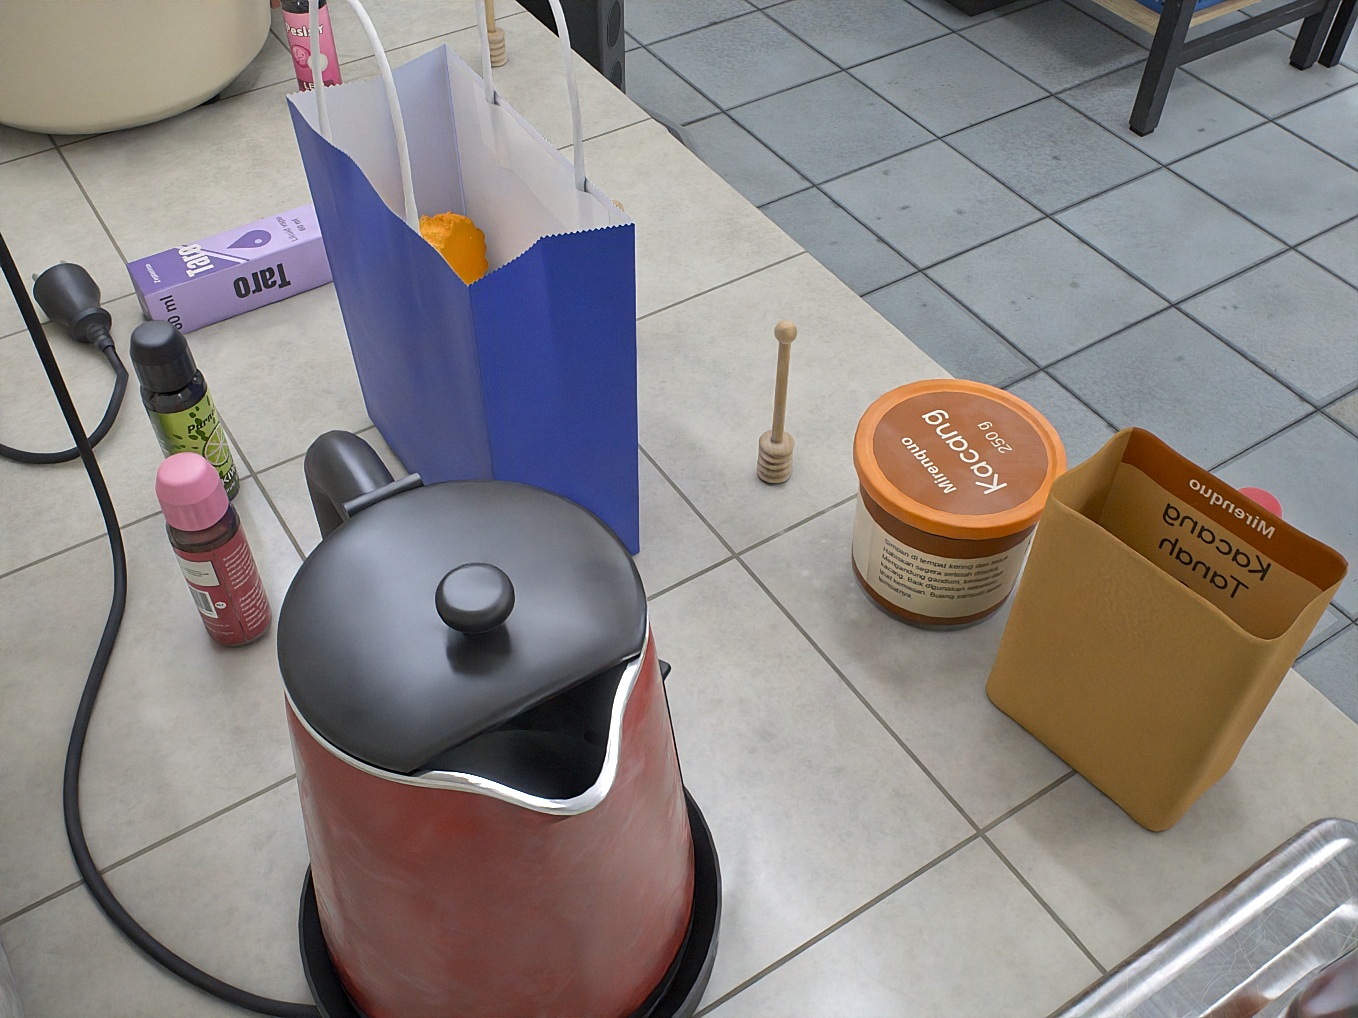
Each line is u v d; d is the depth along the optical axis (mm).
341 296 716
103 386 811
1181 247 2330
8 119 953
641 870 470
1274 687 576
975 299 2226
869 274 2268
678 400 809
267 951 572
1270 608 574
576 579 427
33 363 825
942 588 663
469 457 639
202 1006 556
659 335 850
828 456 778
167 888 591
